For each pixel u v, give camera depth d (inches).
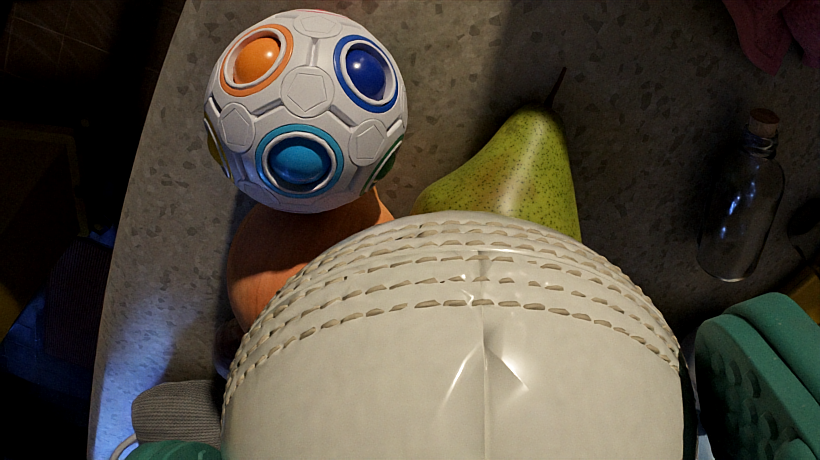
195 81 7.26
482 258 2.12
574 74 7.98
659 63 7.95
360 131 5.55
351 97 5.38
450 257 2.14
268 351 2.18
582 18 7.31
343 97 5.32
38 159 34.67
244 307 7.07
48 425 80.04
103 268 54.40
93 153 41.47
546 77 7.97
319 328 2.07
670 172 9.66
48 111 39.24
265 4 6.63
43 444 85.84
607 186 9.73
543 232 2.51
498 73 7.84
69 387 71.37
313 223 6.91
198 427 11.23
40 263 35.92
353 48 5.65
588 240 10.72
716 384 2.08
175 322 10.99
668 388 1.99
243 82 5.30
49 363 66.44
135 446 15.25
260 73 5.22
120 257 9.69
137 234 9.12
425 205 7.56
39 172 33.87
